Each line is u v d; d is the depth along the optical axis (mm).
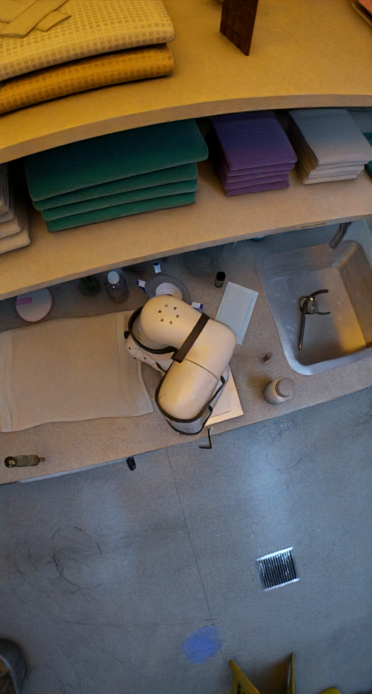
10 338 1115
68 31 303
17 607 1724
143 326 616
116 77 361
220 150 671
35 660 1645
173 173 608
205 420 756
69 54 318
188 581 1778
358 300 1308
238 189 715
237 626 1712
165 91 379
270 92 381
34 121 369
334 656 1646
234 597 1754
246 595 1756
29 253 703
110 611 1734
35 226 717
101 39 312
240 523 1850
